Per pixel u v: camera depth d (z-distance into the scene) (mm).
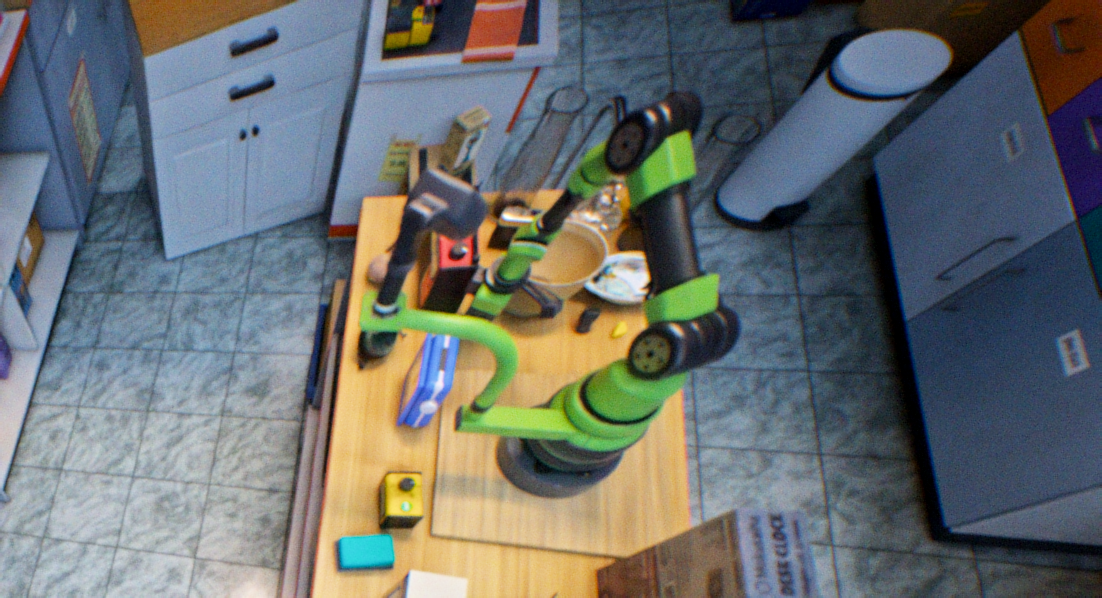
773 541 602
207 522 1997
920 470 1569
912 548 1521
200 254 2385
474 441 944
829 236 1828
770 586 590
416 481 901
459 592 754
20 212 2045
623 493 867
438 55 1629
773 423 1693
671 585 699
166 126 1894
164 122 1881
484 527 897
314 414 1884
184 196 2146
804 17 2100
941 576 1488
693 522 1657
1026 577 1449
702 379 1777
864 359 1692
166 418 2169
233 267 2325
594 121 1257
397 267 618
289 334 2165
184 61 1722
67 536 2104
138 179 2606
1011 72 1465
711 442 1714
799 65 2043
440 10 1681
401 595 796
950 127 1586
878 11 1968
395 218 1134
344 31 1716
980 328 1442
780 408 1701
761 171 1789
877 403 1648
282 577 1876
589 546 855
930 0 1803
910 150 1682
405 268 617
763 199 1826
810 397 1692
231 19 1641
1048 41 1399
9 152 2158
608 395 717
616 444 763
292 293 2221
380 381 1030
